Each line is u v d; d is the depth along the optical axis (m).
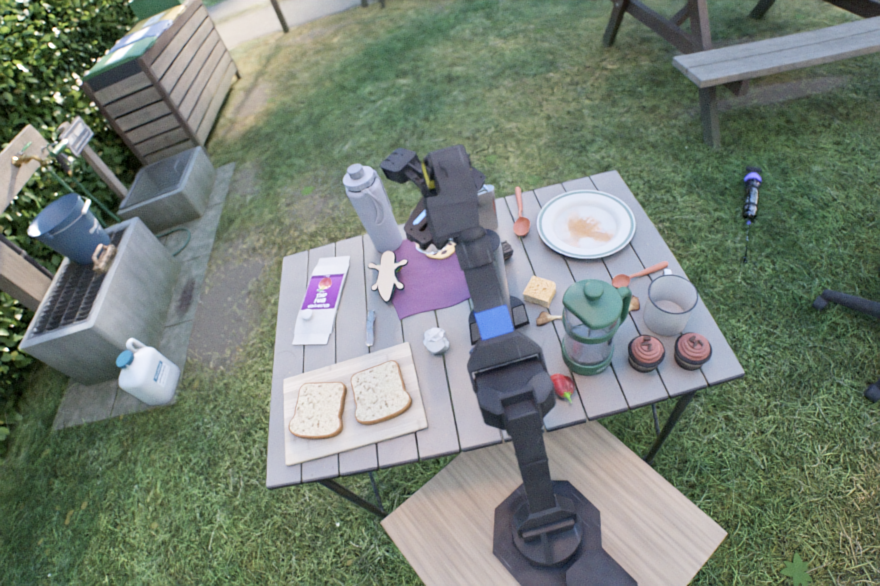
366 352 0.923
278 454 0.820
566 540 0.720
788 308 1.486
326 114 3.086
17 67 2.143
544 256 0.979
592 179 1.097
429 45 3.467
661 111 2.336
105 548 1.444
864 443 1.164
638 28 3.019
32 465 1.765
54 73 2.530
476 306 0.575
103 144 2.827
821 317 1.434
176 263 2.336
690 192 1.929
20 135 1.891
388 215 1.012
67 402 1.949
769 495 1.151
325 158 2.725
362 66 3.483
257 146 2.986
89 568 1.416
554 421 0.753
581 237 0.983
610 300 0.675
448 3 4.078
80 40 2.810
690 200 1.900
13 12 2.340
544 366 0.580
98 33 3.015
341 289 1.035
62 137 2.184
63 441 1.789
